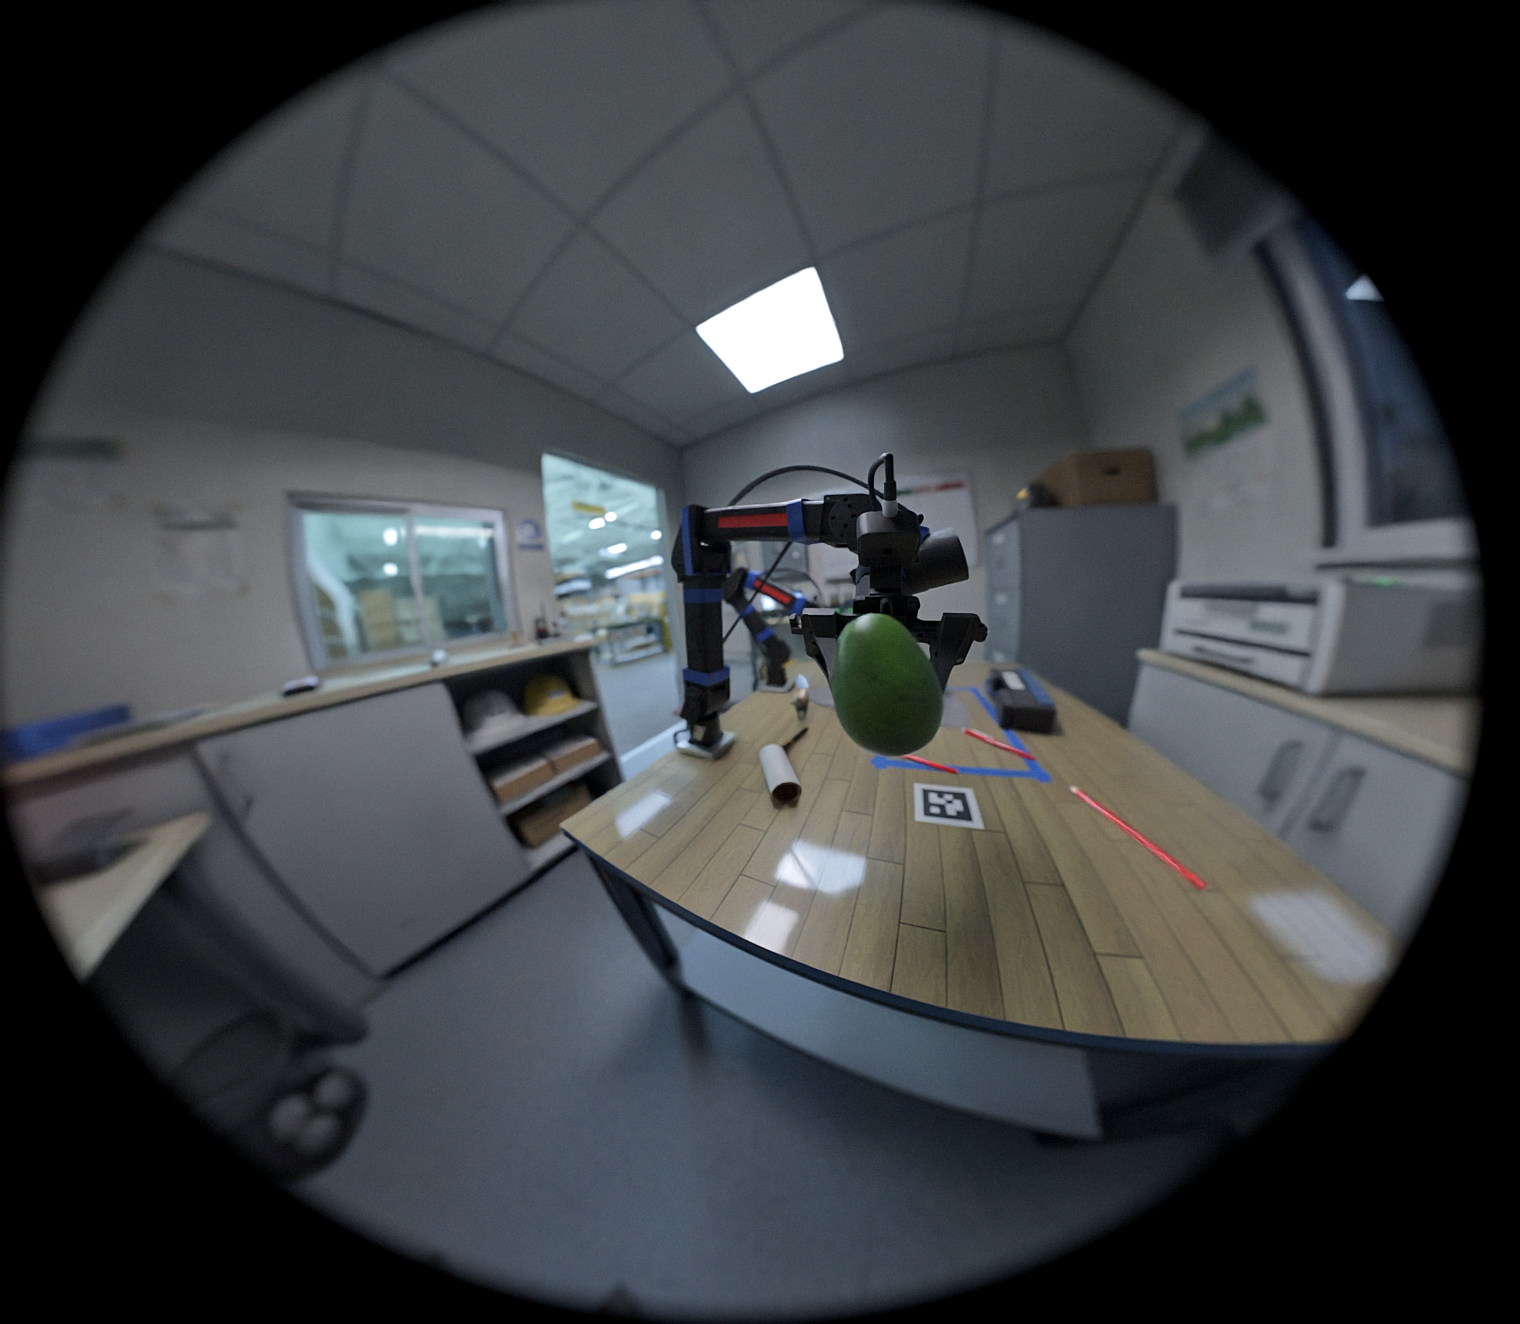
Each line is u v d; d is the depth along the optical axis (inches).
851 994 5.69
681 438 73.29
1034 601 33.39
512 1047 10.42
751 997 12.72
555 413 45.00
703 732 19.63
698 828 12.36
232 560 12.06
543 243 16.25
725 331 36.34
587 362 39.21
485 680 38.63
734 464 72.06
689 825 12.60
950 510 49.67
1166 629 15.06
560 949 20.78
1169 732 13.84
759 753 17.42
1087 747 12.02
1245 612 7.90
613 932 23.60
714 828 12.30
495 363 32.82
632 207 14.32
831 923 6.94
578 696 45.11
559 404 45.29
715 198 14.30
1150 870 4.58
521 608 44.33
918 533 6.81
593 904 27.25
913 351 39.48
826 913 7.34
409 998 11.57
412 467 27.20
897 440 51.19
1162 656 15.04
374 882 14.50
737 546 77.52
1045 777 10.98
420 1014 10.59
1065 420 33.07
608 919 25.28
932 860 8.53
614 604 578.35
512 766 34.35
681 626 82.79
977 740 16.11
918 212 13.92
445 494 31.87
